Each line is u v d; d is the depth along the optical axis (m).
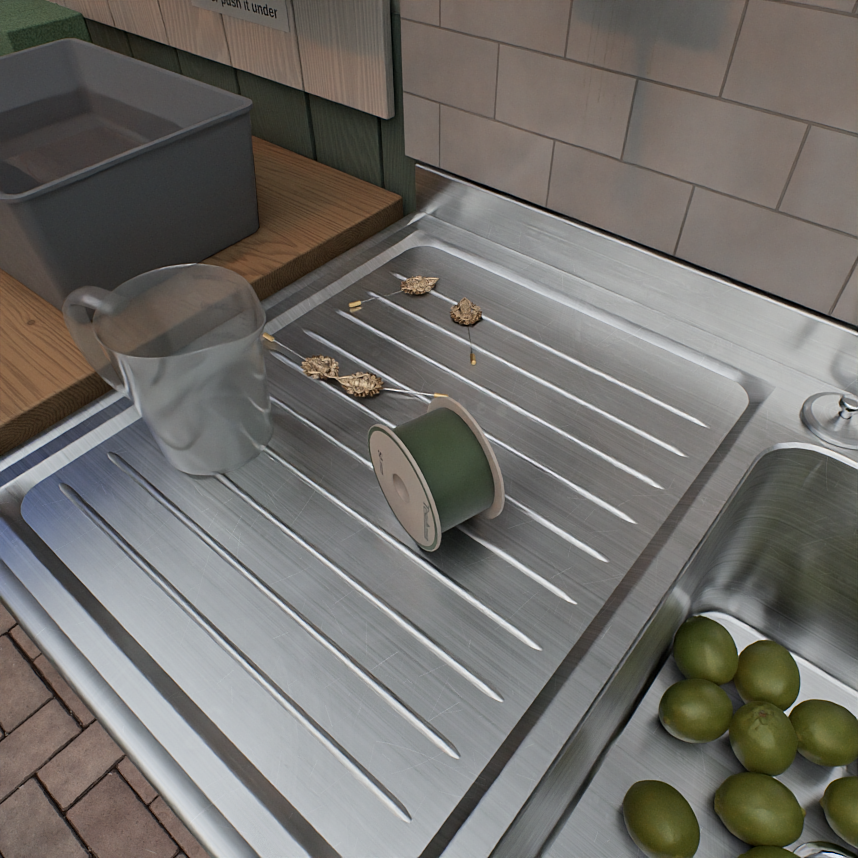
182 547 0.506
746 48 0.513
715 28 0.519
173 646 0.451
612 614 0.460
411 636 0.456
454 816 0.378
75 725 1.280
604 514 0.526
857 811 0.560
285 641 0.453
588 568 0.492
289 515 0.526
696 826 0.555
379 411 0.606
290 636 0.456
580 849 0.588
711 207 0.603
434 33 0.687
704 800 0.614
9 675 1.348
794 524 0.624
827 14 0.468
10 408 0.600
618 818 0.605
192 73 1.024
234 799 0.380
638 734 0.656
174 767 0.391
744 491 0.588
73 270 0.640
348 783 0.392
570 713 0.413
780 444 0.569
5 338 0.669
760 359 0.644
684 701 0.621
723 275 0.637
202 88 0.739
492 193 0.751
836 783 0.588
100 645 0.445
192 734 0.405
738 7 0.500
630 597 0.468
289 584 0.484
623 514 0.523
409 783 0.392
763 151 0.547
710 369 0.644
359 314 0.706
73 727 1.277
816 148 0.521
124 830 1.157
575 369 0.644
